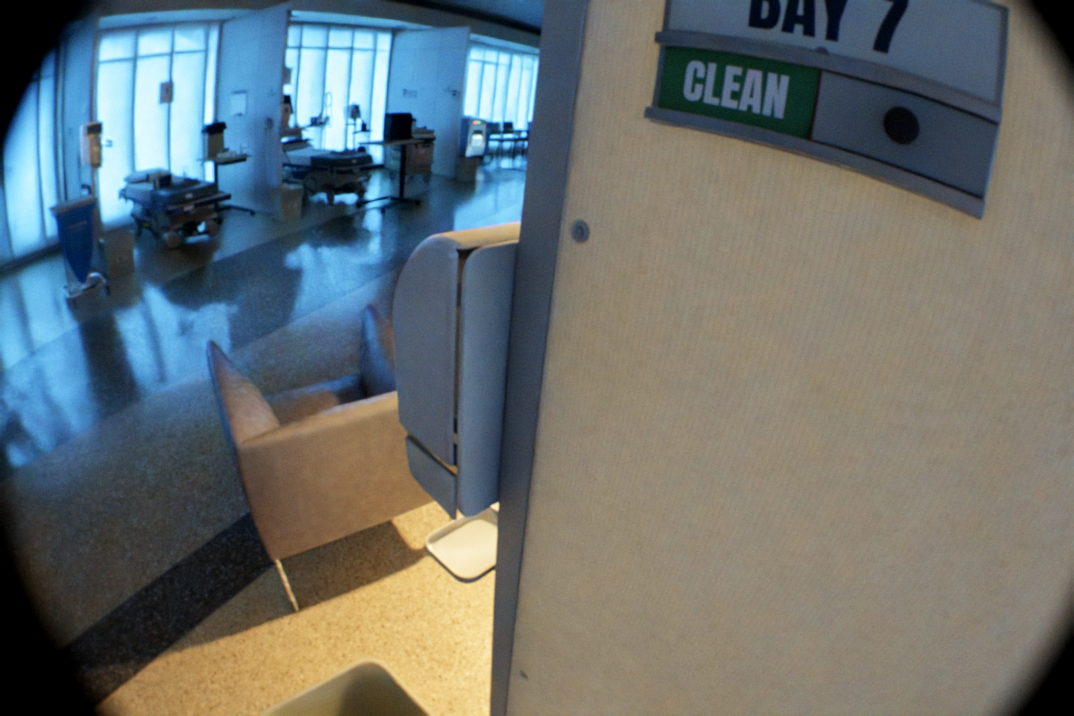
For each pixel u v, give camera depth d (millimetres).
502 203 7184
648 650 440
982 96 163
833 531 289
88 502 1539
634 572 422
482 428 462
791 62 222
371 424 1369
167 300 3388
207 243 4700
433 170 8921
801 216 257
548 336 412
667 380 349
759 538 329
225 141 5858
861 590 281
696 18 251
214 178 5540
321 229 5350
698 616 386
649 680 453
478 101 11286
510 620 593
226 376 1390
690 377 336
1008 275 185
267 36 4845
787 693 340
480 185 8322
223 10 4531
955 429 222
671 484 370
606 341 374
